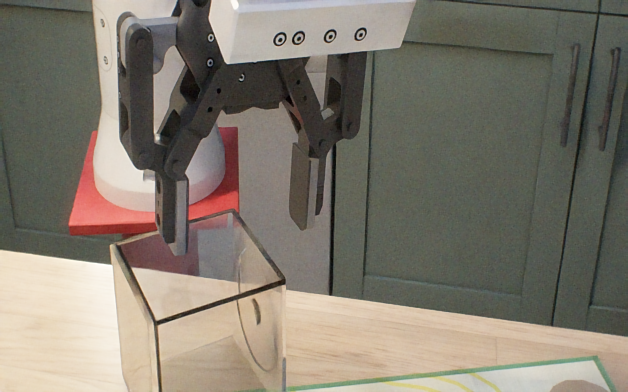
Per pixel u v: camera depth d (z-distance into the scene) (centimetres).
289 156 179.8
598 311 181.9
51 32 179.8
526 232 178.4
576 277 179.6
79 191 91.3
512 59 164.4
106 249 198.7
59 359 53.6
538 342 55.5
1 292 58.7
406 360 54.0
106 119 88.6
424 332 56.1
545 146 169.3
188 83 44.9
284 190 183.2
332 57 47.8
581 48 160.3
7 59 184.3
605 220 174.2
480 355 54.4
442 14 162.5
